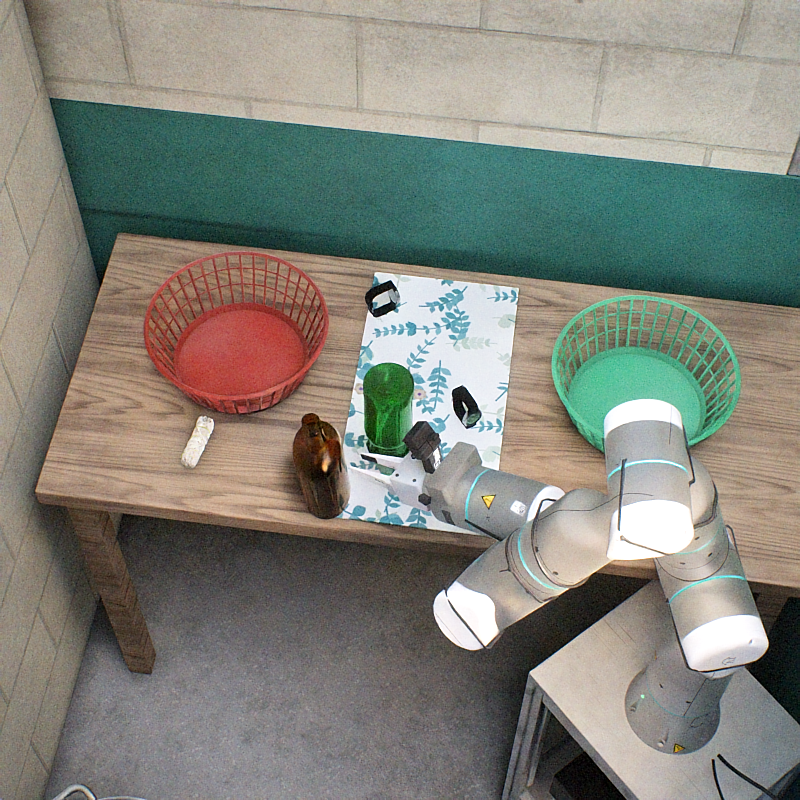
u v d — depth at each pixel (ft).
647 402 5.731
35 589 8.978
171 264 8.815
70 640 9.906
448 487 6.708
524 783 9.146
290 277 8.766
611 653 7.895
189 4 7.450
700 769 7.529
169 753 9.903
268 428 8.144
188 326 8.483
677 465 5.622
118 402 8.235
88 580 10.188
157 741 9.951
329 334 8.523
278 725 10.024
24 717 9.061
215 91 7.955
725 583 6.598
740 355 8.464
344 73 7.708
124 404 8.228
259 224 8.867
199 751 9.913
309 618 10.488
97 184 8.760
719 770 7.527
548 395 8.290
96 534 8.454
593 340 8.516
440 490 6.685
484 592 6.345
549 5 7.133
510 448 8.084
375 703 10.122
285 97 7.919
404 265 8.827
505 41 7.367
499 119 7.836
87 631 10.322
